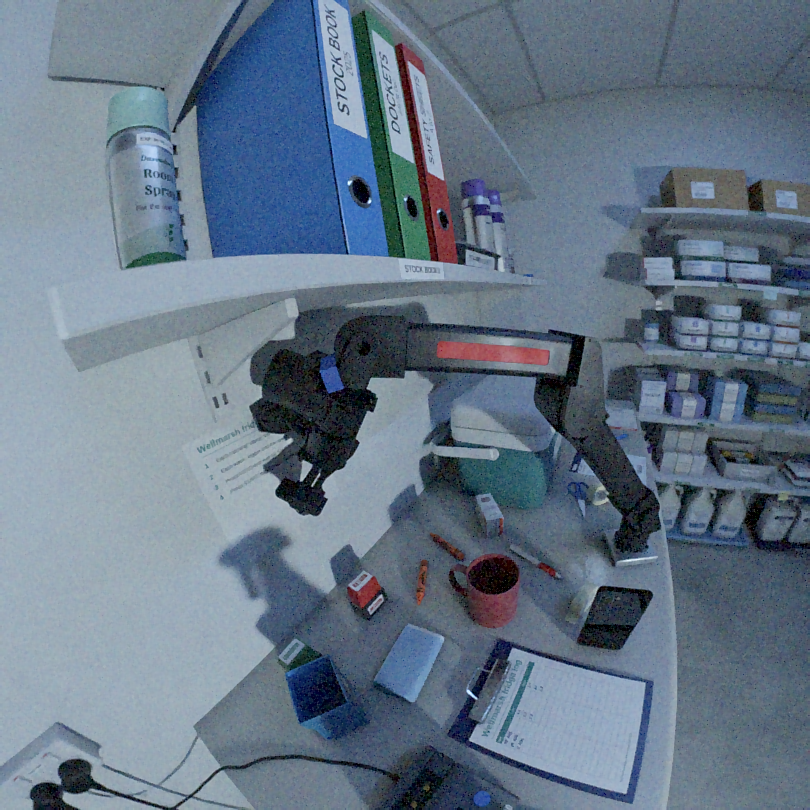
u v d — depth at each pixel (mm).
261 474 387
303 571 459
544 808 159
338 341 274
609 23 434
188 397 295
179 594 279
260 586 385
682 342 981
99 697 162
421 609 458
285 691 327
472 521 650
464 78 848
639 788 144
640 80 704
